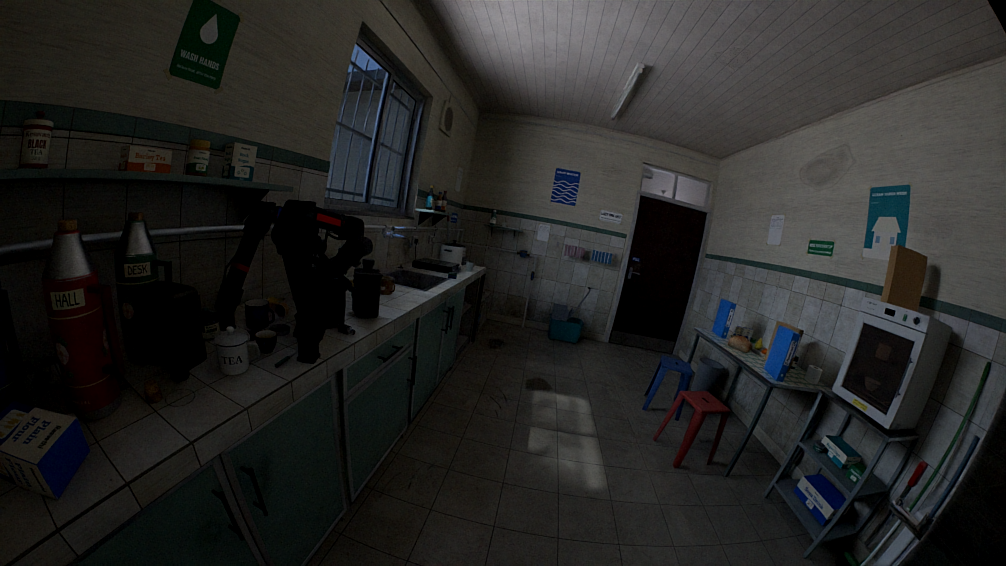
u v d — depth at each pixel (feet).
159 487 0.952
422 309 5.100
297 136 3.790
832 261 4.919
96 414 0.942
